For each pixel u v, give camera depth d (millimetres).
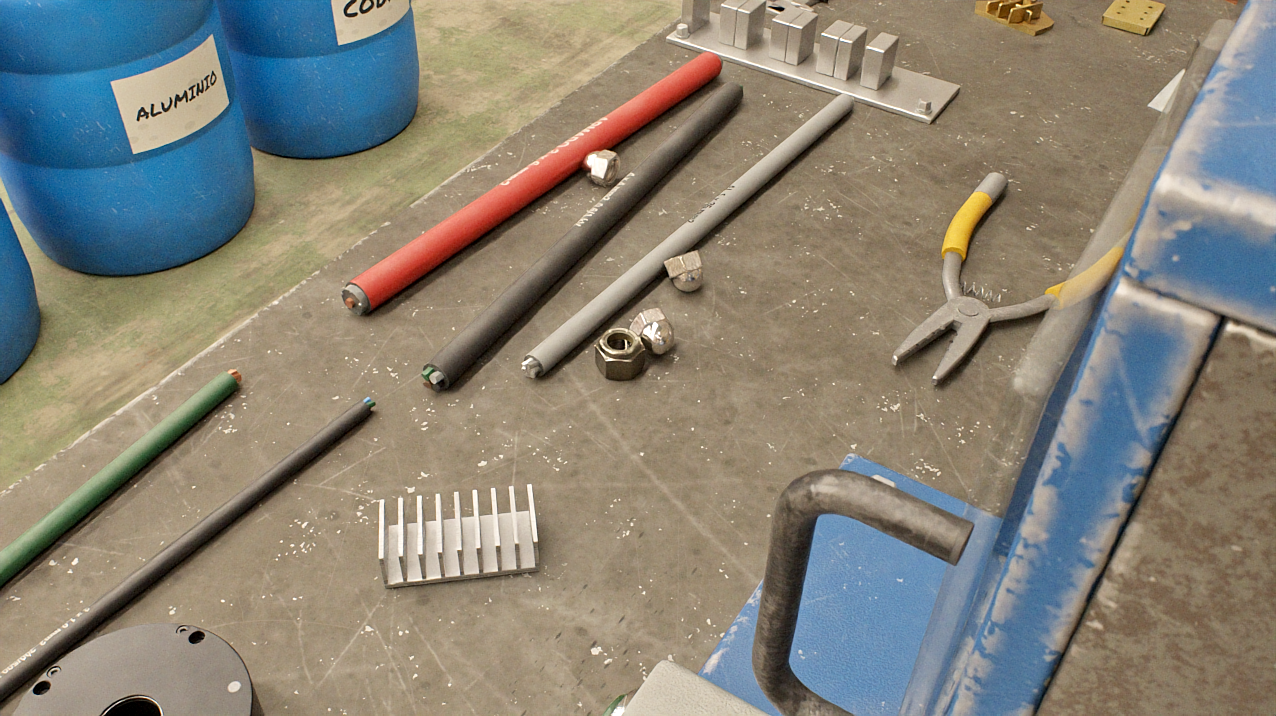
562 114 663
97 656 345
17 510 429
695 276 531
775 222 587
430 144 2250
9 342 1676
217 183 1889
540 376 492
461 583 410
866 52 677
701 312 530
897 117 672
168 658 345
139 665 343
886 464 460
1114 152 649
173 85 1737
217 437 461
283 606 400
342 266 548
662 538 428
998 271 561
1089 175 630
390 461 453
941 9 787
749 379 496
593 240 557
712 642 394
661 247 548
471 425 470
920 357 510
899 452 465
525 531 424
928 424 478
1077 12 789
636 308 531
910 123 667
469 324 499
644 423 474
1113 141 658
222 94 1847
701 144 643
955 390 495
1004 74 717
